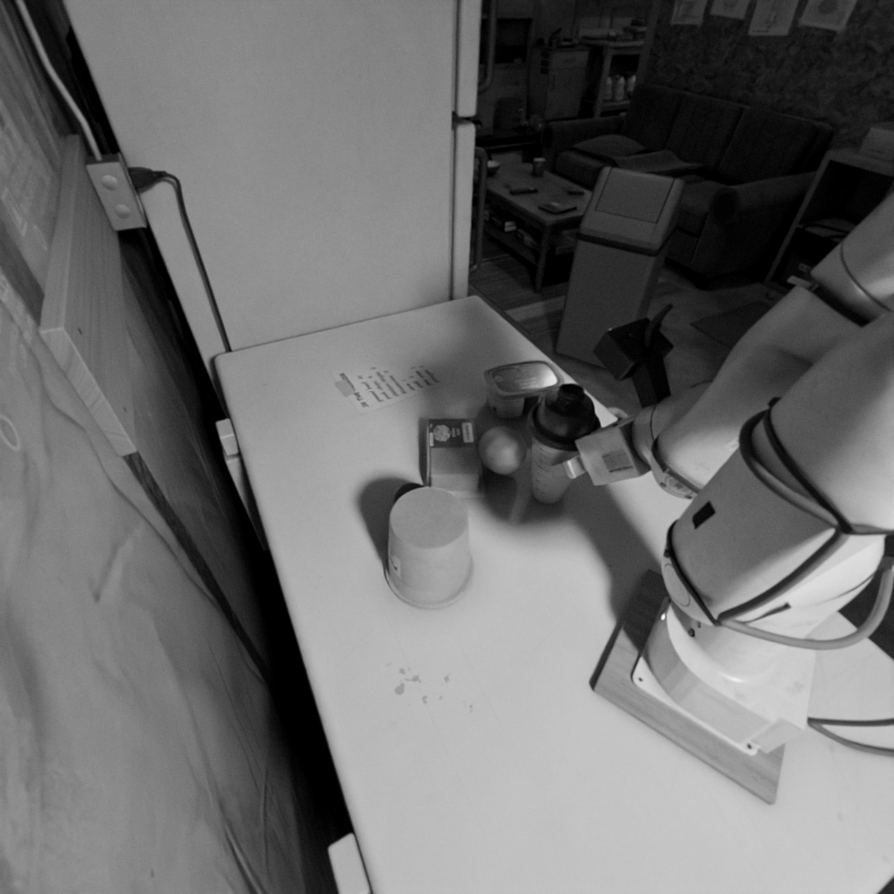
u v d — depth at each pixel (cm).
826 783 49.1
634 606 61.3
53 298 42.2
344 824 114.5
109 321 56.2
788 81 309.1
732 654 46.3
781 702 46.5
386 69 94.1
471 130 108.8
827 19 282.8
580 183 375.9
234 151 91.2
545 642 58.9
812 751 51.2
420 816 46.6
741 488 28.0
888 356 20.2
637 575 65.7
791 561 26.5
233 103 86.7
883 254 27.5
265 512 72.1
